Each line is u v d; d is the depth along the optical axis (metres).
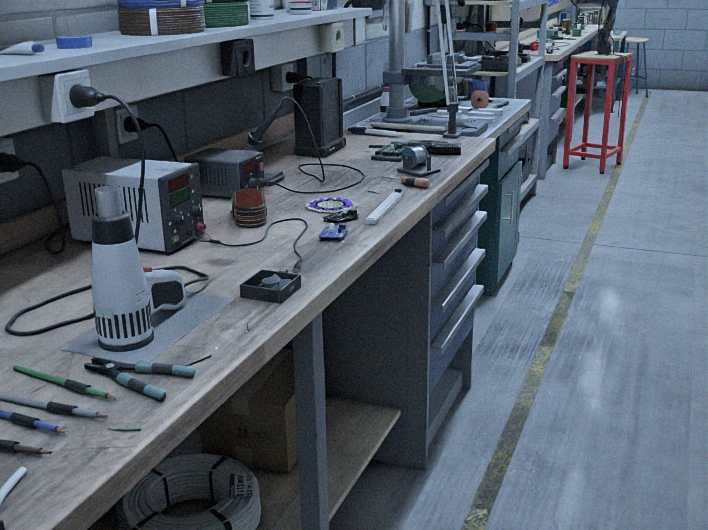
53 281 1.475
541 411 2.732
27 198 1.686
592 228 4.566
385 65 3.571
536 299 3.630
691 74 9.163
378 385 2.386
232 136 2.389
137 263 1.182
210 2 1.876
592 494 2.303
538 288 3.750
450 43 2.487
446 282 2.394
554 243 4.338
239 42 1.850
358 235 1.695
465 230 2.451
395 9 2.969
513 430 2.625
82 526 0.874
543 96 5.405
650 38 9.200
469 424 2.663
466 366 2.859
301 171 2.220
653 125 7.336
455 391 2.801
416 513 2.238
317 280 1.460
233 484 1.887
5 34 1.577
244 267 1.528
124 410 1.044
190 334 1.255
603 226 4.599
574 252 4.200
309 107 2.325
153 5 1.693
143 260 1.573
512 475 2.396
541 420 2.679
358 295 2.308
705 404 2.755
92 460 0.939
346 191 2.020
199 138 2.264
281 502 1.975
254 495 1.856
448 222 2.233
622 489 2.322
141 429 1.000
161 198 1.548
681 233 4.462
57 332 1.269
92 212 1.628
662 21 9.093
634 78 9.408
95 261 1.164
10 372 1.146
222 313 1.329
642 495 2.294
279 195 1.995
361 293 2.302
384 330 2.314
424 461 2.413
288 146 2.523
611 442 2.549
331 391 2.459
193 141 2.238
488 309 3.535
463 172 2.250
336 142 2.434
